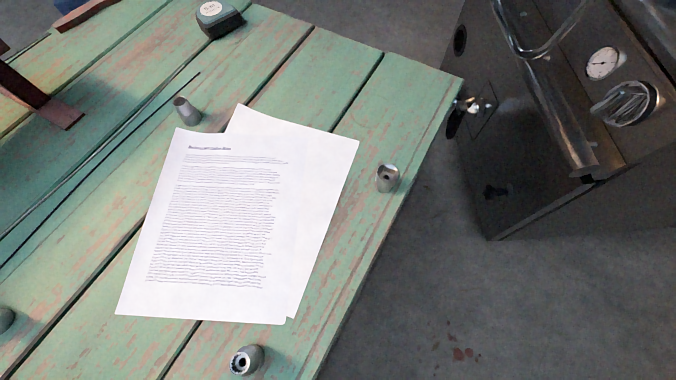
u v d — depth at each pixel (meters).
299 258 0.390
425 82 0.521
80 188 0.440
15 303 0.372
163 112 0.499
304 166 0.448
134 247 0.401
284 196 0.428
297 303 0.367
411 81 0.523
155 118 0.494
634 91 0.481
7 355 0.347
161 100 0.511
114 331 0.357
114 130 0.488
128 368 0.340
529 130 0.758
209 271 0.384
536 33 0.727
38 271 0.389
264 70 0.538
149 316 0.364
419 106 0.498
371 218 0.414
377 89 0.516
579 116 0.621
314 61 0.546
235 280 0.379
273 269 0.384
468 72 1.053
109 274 0.386
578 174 0.572
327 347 0.347
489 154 0.958
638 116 0.494
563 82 0.657
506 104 0.846
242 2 0.623
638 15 0.477
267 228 0.408
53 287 0.380
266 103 0.505
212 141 0.470
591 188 0.631
